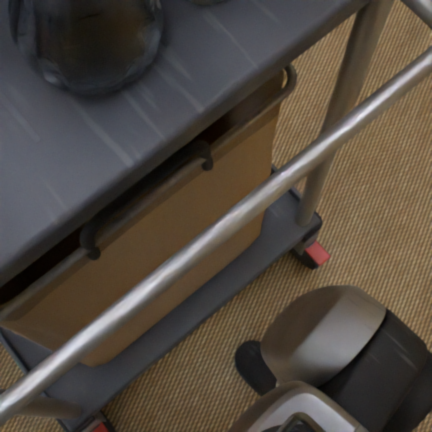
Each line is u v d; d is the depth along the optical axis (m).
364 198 1.313
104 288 0.734
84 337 0.393
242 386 1.211
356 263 1.275
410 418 0.528
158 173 0.571
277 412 0.463
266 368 1.186
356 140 1.348
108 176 0.415
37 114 0.427
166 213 0.684
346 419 0.462
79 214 0.414
